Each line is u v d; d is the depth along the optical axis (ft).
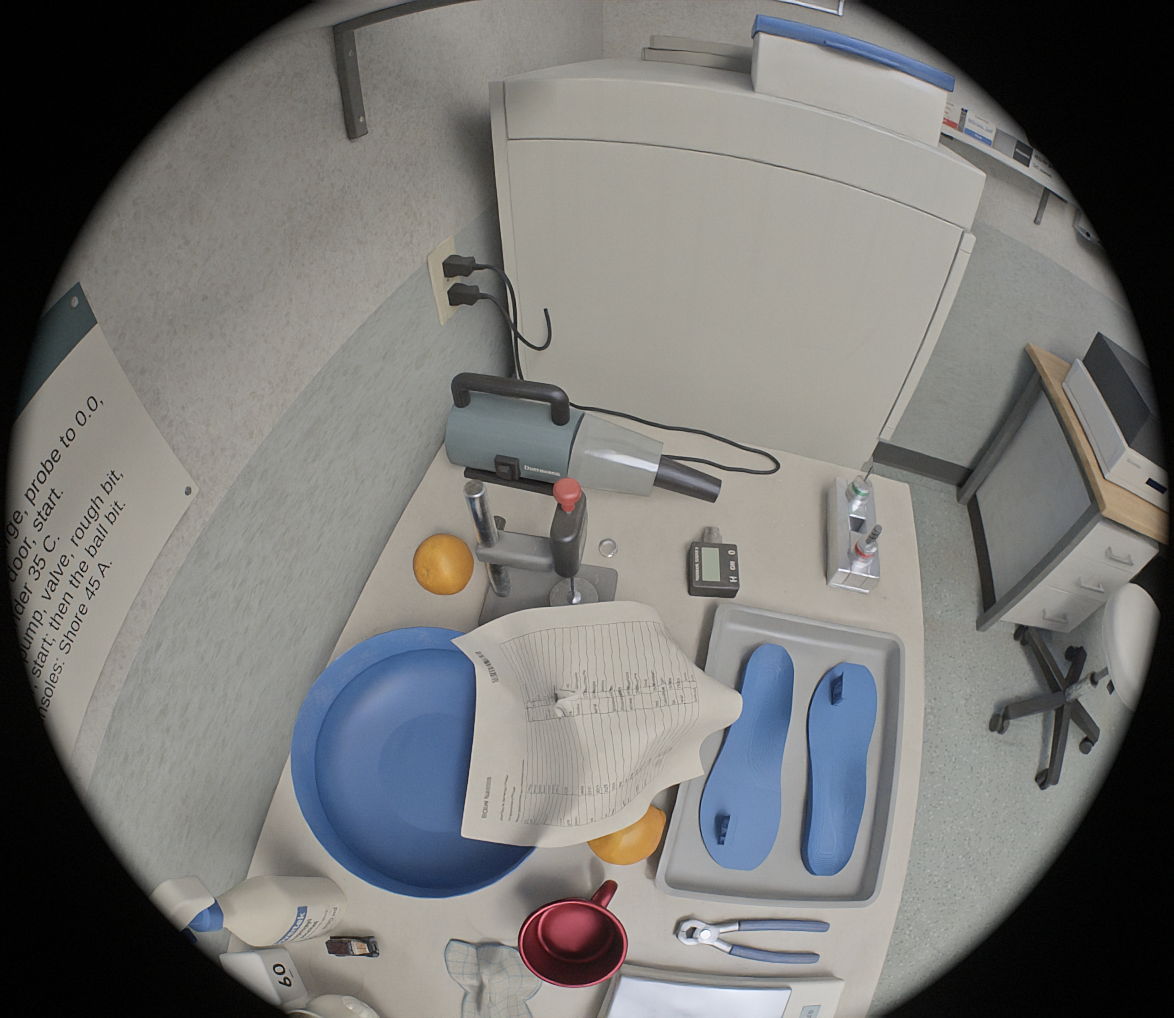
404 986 1.062
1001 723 3.635
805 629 1.794
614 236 2.031
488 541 1.589
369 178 1.407
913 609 1.881
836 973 1.045
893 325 1.930
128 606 0.880
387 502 2.175
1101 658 3.977
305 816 1.179
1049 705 3.424
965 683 4.129
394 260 1.741
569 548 1.419
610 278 2.212
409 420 2.206
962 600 4.701
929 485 5.682
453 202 1.996
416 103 1.441
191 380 0.998
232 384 1.153
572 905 1.287
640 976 1.046
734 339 2.289
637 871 1.363
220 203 0.872
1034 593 3.740
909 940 2.646
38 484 0.572
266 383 1.291
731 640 1.838
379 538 2.165
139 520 0.901
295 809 1.423
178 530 1.054
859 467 2.652
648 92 1.454
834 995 0.925
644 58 2.568
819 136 1.397
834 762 1.513
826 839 1.351
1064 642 4.216
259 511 1.383
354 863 1.159
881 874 1.187
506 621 1.498
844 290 1.896
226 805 1.251
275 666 1.549
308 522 1.648
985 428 4.885
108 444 0.765
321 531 1.735
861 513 2.017
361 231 1.488
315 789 1.329
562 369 2.728
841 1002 0.959
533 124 1.663
